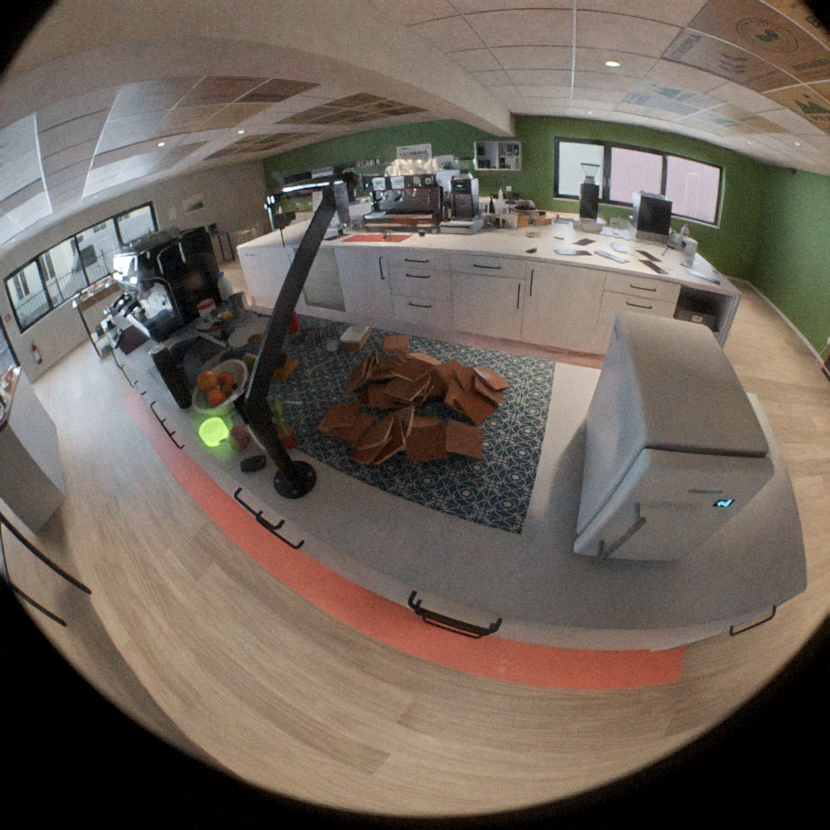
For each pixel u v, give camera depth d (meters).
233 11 0.439
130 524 1.018
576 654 0.624
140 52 0.302
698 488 0.258
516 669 0.626
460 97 2.154
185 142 2.562
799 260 2.111
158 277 1.182
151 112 1.278
